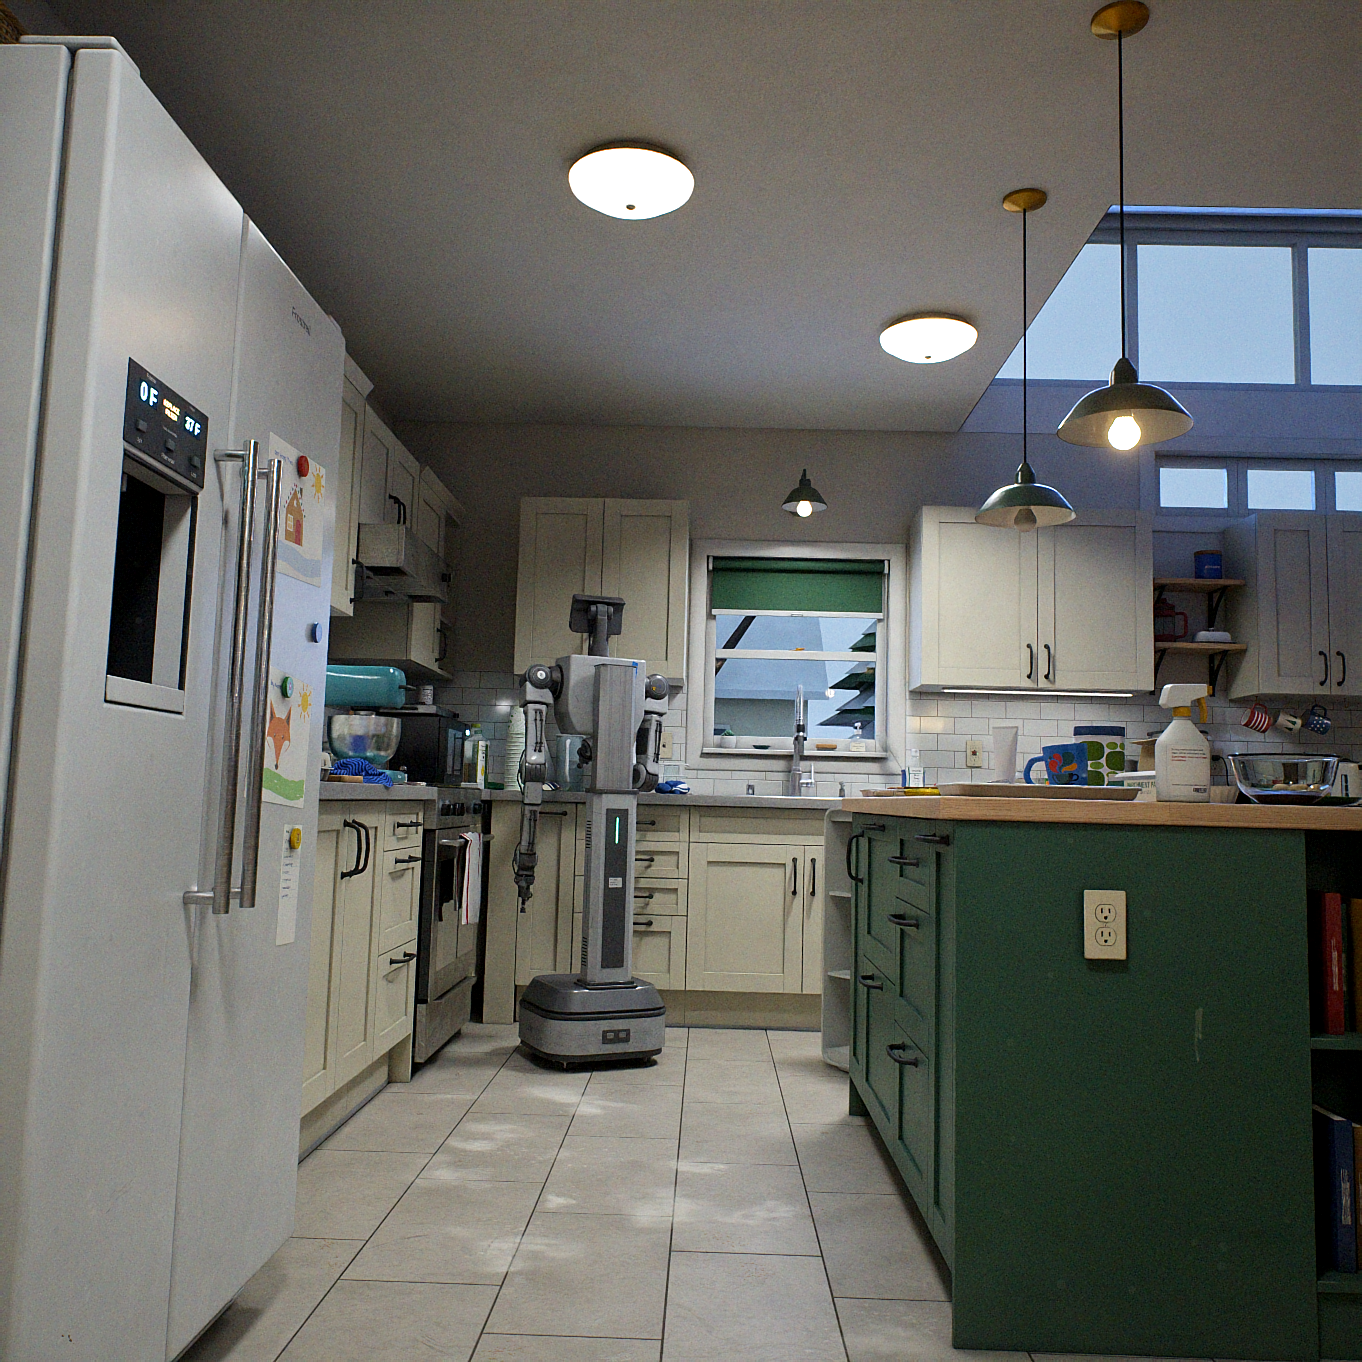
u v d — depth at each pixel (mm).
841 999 4234
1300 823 2087
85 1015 1407
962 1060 2068
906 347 4334
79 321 1396
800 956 4773
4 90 1427
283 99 3044
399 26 2741
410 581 4248
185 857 1667
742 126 3110
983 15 2648
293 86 2987
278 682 2006
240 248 1808
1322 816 2088
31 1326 1309
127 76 1451
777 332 4468
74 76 1429
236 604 1700
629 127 3129
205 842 1735
